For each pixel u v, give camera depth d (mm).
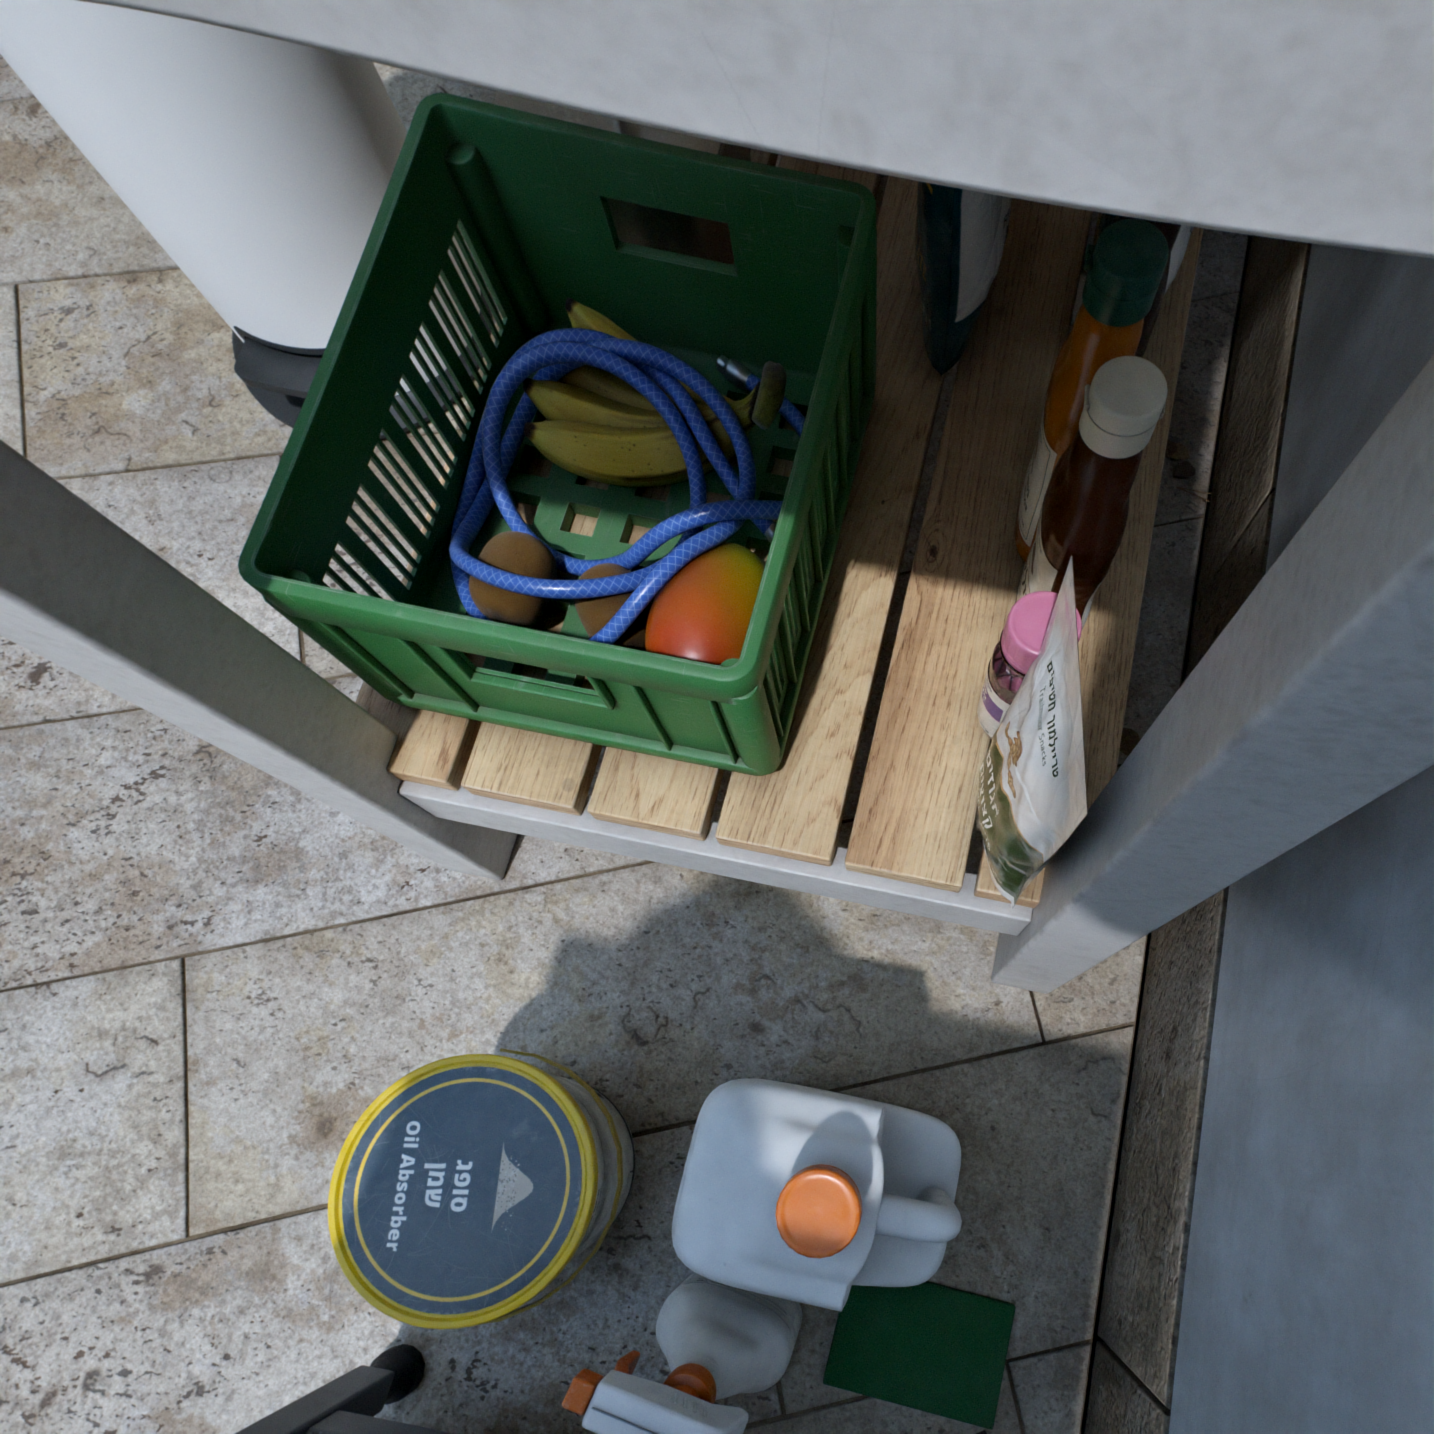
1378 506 180
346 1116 699
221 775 767
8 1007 717
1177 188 125
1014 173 128
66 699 782
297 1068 707
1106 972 735
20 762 767
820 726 568
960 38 115
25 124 929
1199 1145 546
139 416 852
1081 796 353
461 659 474
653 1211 684
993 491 613
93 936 732
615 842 582
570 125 501
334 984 724
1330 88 112
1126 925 452
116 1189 684
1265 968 493
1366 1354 334
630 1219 683
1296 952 458
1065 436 481
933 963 735
